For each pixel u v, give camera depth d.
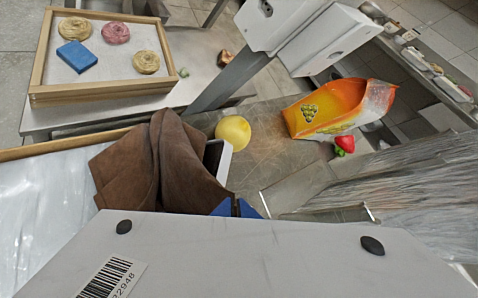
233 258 0.061
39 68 0.472
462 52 1.598
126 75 0.592
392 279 0.053
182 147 0.225
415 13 1.833
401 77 1.889
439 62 1.683
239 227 0.074
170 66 0.656
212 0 1.014
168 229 0.074
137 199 0.215
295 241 0.067
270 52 0.316
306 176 0.392
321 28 0.256
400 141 1.871
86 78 0.533
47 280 0.056
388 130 1.891
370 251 0.061
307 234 0.070
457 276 0.053
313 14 0.262
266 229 0.073
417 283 0.052
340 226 0.073
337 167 0.445
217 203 0.154
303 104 0.443
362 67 2.150
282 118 0.480
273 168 0.376
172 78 0.626
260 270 0.057
